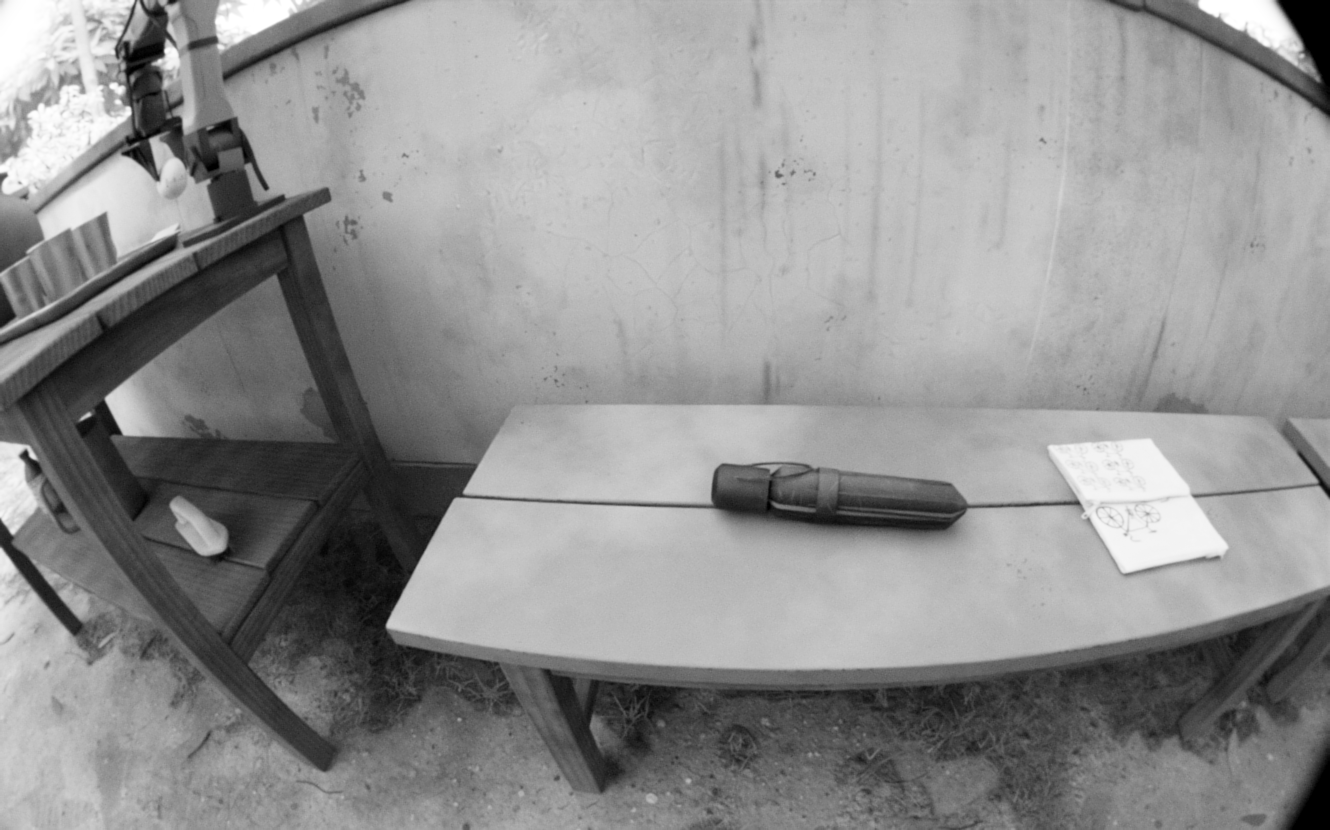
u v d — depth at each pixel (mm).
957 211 684
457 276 870
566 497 578
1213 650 514
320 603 1023
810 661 392
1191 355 698
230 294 596
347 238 850
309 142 751
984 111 590
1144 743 552
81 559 687
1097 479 475
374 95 699
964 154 634
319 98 704
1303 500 370
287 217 632
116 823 526
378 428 1093
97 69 6325
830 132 659
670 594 463
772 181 715
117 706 747
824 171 693
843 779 666
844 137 659
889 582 443
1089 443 524
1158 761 514
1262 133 419
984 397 846
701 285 823
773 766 703
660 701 819
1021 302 738
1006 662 362
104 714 722
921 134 633
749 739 746
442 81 682
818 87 626
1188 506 417
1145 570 385
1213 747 477
